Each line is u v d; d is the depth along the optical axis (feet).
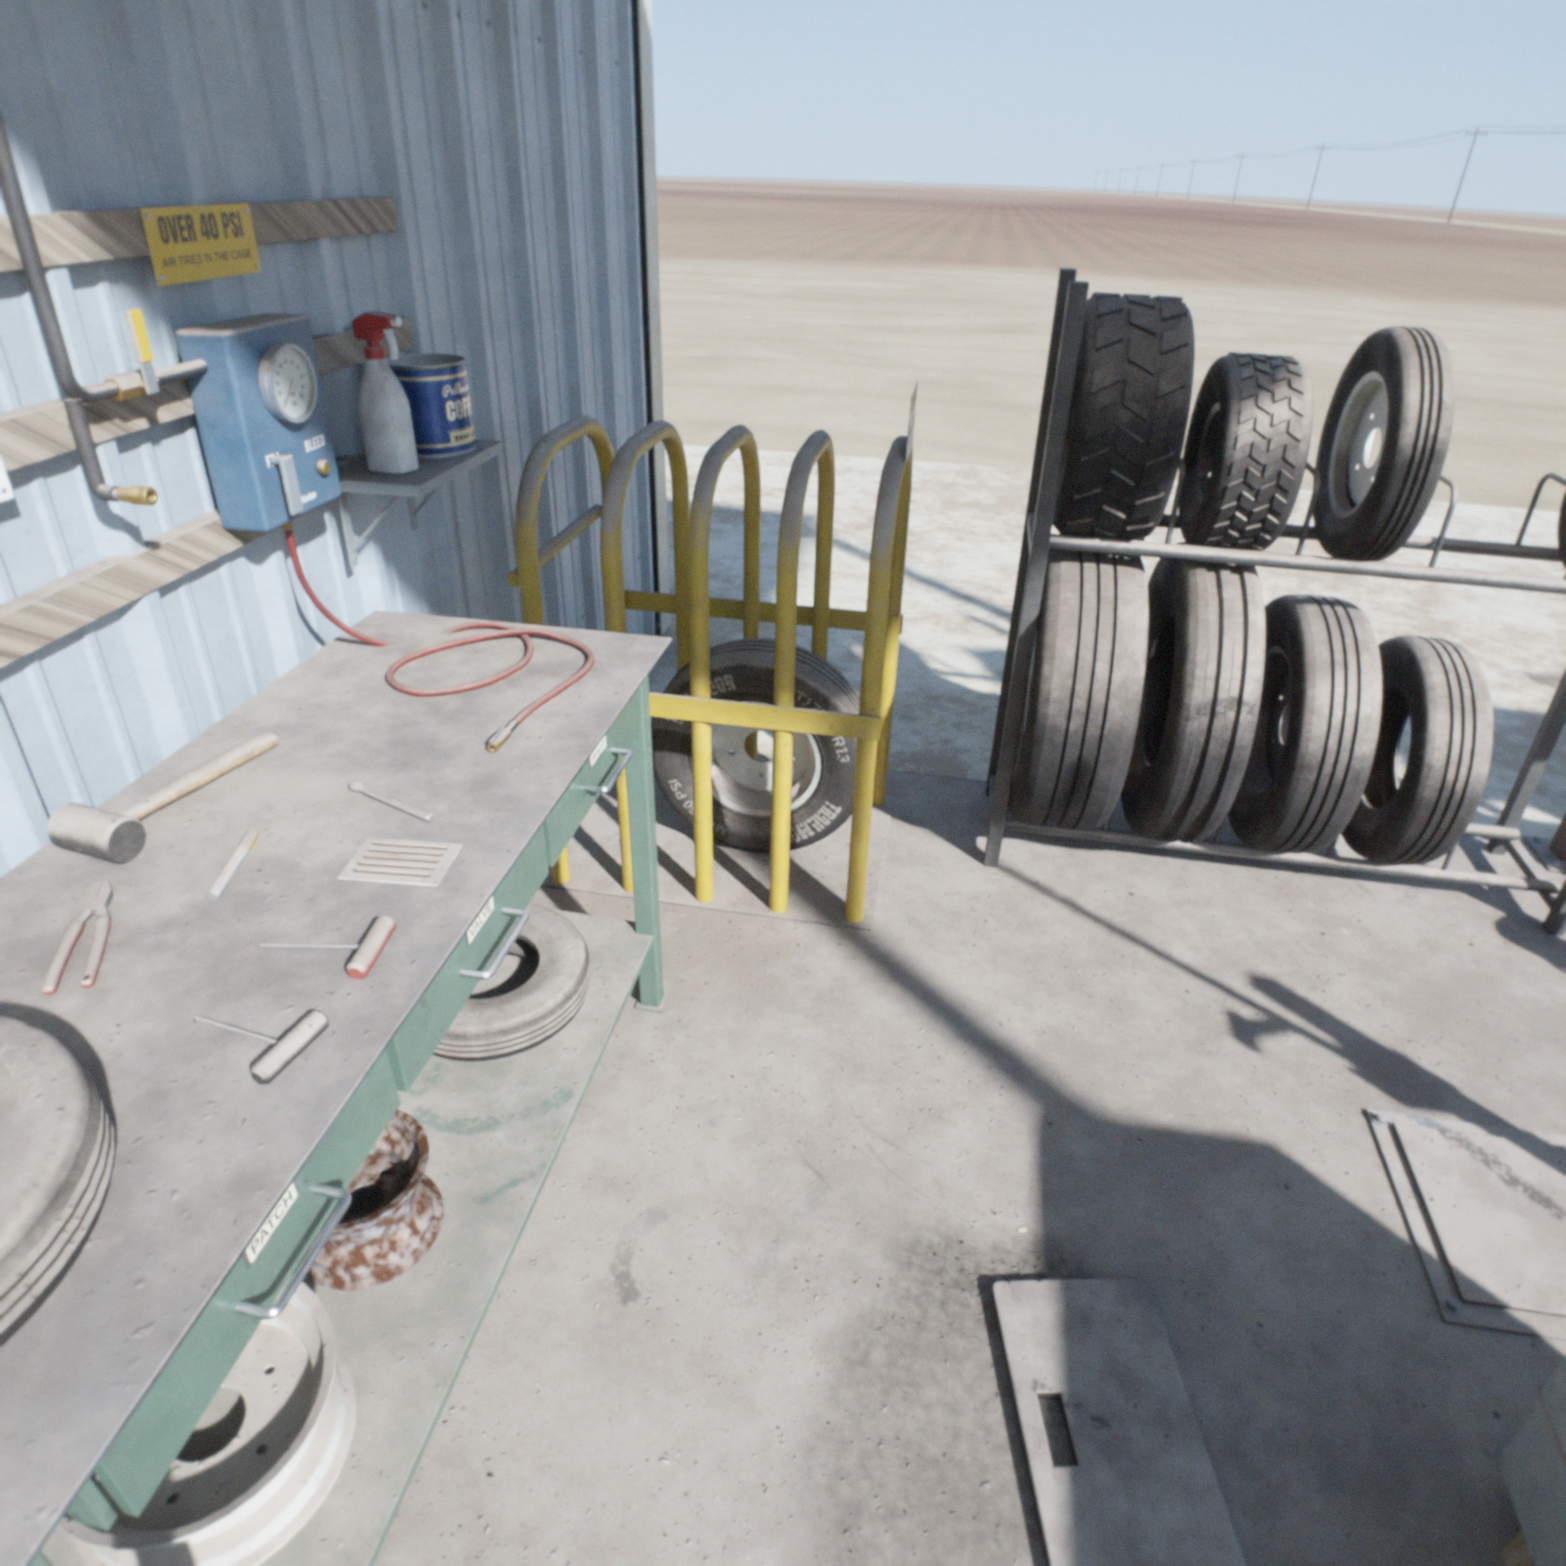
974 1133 6.758
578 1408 5.170
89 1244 2.711
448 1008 4.160
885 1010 7.743
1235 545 7.782
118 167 4.472
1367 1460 4.998
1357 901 9.040
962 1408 5.214
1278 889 9.173
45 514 4.326
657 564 13.667
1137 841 9.197
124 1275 2.639
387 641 6.199
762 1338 5.519
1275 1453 5.030
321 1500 4.116
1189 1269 5.918
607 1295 5.712
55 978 3.544
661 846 9.512
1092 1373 5.301
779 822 8.232
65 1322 2.520
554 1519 4.722
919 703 12.256
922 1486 4.887
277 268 5.595
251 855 4.285
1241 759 7.757
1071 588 8.028
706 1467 4.942
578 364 9.833
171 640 5.035
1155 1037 7.551
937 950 8.357
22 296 4.091
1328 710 7.773
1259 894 9.103
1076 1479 4.849
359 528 6.634
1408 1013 7.810
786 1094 7.014
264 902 4.015
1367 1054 7.430
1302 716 7.853
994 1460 4.995
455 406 6.416
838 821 9.036
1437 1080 7.216
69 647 4.552
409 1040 3.856
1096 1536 4.633
